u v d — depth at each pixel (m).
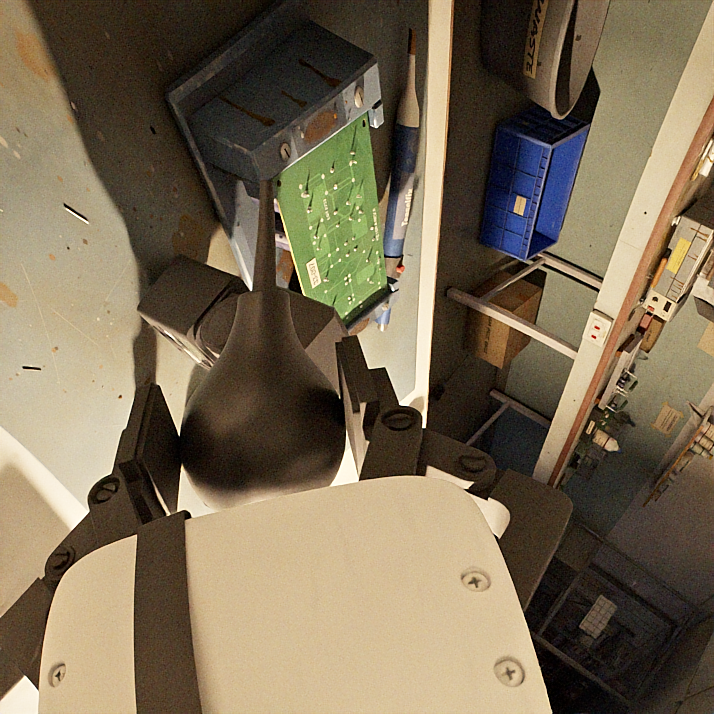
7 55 0.153
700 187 1.190
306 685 0.073
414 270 0.435
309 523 0.092
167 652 0.071
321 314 0.192
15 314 0.182
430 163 0.337
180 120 0.185
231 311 0.199
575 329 2.436
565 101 1.193
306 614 0.080
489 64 1.154
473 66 1.148
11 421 0.204
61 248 0.182
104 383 0.241
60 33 0.159
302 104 0.186
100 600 0.081
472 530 0.094
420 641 0.079
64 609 0.080
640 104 1.411
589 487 3.454
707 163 1.034
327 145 0.206
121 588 0.082
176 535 0.089
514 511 0.116
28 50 0.156
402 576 0.086
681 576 3.522
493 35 1.093
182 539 0.088
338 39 0.200
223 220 0.227
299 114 0.184
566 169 1.560
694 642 3.652
